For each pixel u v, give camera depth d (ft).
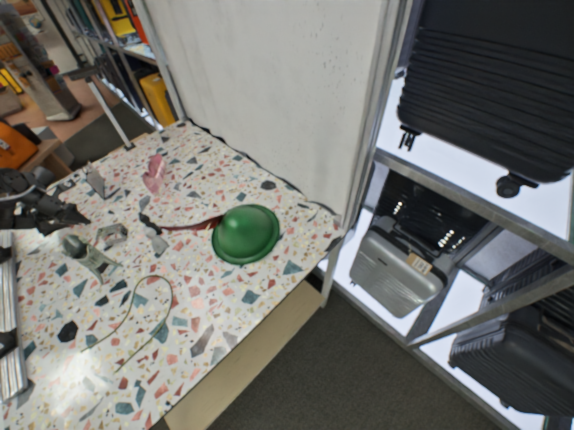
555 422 2.720
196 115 3.967
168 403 1.489
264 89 2.224
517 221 1.402
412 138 1.834
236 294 2.038
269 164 3.042
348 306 4.644
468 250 4.093
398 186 3.409
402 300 3.266
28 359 1.660
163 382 1.579
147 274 2.194
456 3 1.093
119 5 6.200
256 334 3.704
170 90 3.837
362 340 4.191
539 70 1.007
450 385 3.314
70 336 1.795
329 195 2.549
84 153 9.225
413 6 2.004
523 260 3.185
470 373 2.943
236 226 2.035
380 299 3.766
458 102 1.379
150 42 3.222
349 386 3.703
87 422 1.397
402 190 3.378
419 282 2.747
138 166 3.419
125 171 3.356
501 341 2.277
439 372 3.339
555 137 1.096
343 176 2.155
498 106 1.231
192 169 3.277
